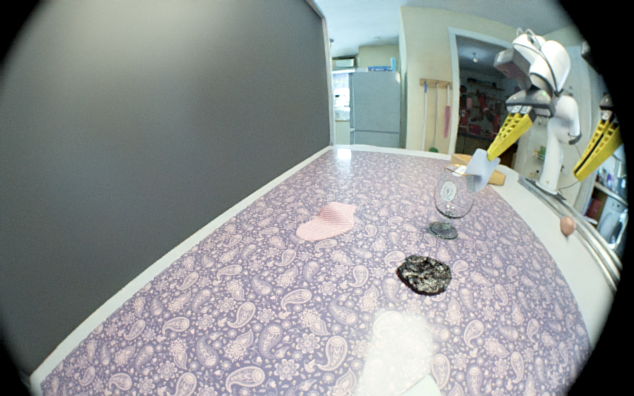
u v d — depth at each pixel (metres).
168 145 0.308
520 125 0.154
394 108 1.904
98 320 0.159
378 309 0.205
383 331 0.176
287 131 0.723
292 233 0.376
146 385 0.102
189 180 0.370
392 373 0.128
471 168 0.229
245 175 0.541
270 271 0.286
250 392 0.124
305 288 0.252
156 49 0.218
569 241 0.142
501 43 0.704
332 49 2.791
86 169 0.169
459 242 0.285
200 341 0.174
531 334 0.078
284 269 0.289
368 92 1.957
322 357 0.159
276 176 0.698
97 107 0.162
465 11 0.736
